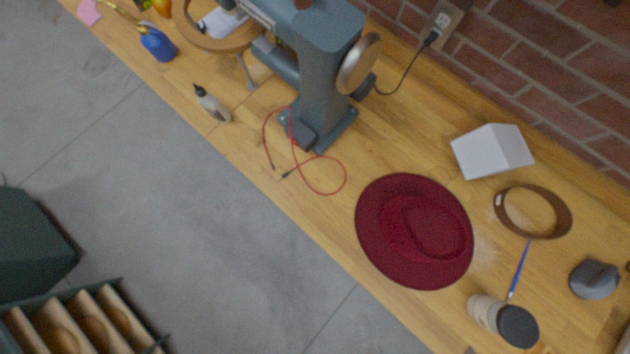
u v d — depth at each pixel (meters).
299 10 0.377
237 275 1.456
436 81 0.721
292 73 0.576
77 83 1.823
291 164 0.692
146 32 0.692
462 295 0.597
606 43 0.424
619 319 0.579
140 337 1.272
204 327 1.386
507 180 0.670
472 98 0.679
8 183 1.627
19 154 1.680
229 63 0.784
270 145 0.708
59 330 1.020
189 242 1.510
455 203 0.650
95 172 1.638
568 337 0.571
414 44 0.697
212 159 1.650
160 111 1.751
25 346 0.900
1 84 1.831
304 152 0.701
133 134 1.707
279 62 0.584
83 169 1.645
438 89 0.739
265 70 0.775
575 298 0.592
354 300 1.411
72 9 0.852
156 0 0.773
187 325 1.390
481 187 0.666
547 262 0.614
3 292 1.199
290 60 0.584
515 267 0.612
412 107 0.733
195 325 1.390
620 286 0.597
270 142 0.710
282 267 1.464
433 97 0.741
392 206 0.582
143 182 1.615
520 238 0.630
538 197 0.657
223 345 1.362
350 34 0.362
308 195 0.668
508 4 0.476
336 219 0.650
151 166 1.643
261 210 1.555
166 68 0.782
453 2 0.513
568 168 0.636
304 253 1.483
